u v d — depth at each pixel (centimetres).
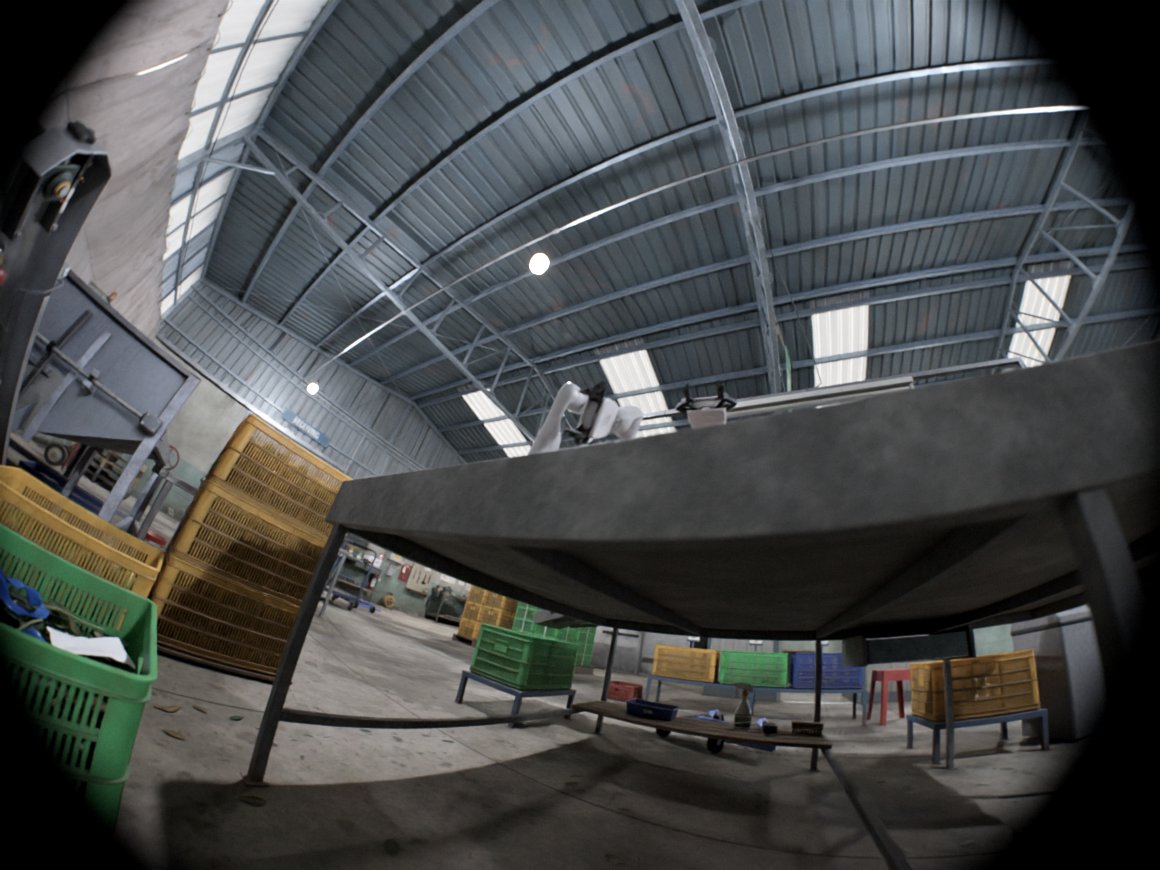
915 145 219.9
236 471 99.4
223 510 93.2
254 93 203.7
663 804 80.3
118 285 209.8
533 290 542.9
